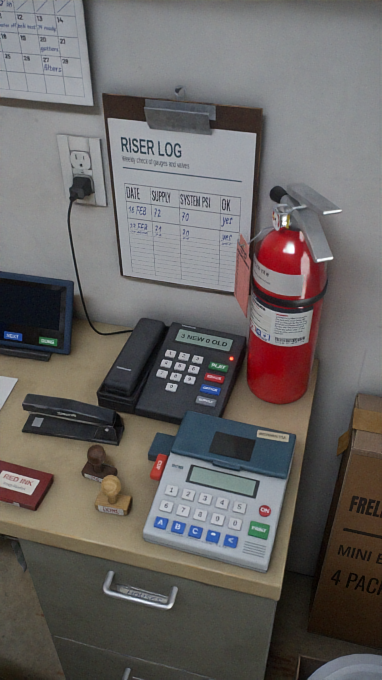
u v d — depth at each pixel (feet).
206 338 3.650
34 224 3.645
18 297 3.696
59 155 3.311
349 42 2.621
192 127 2.923
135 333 3.643
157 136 3.036
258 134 2.910
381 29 2.561
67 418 3.255
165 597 3.108
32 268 3.867
